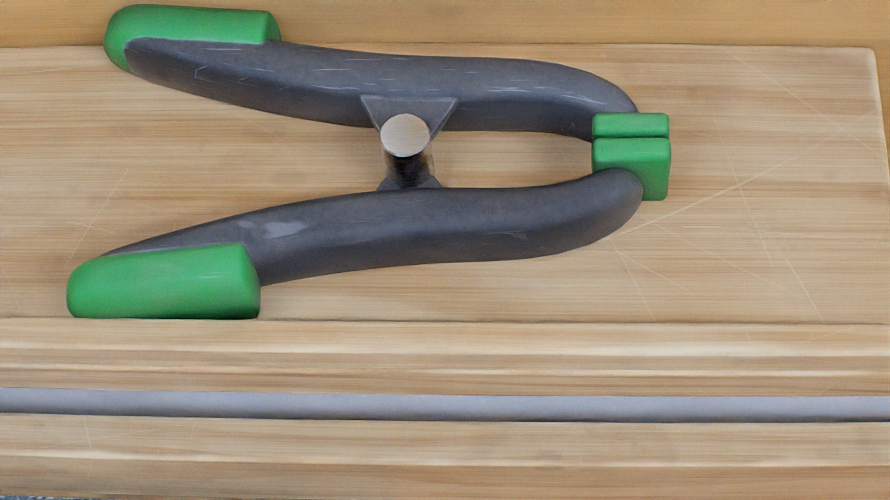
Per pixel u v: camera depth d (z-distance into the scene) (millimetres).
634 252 448
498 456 708
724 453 704
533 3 466
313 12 473
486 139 466
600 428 712
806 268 444
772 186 456
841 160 459
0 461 726
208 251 427
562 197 429
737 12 466
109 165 468
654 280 444
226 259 426
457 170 462
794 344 421
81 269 429
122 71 482
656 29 475
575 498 742
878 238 447
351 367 435
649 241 450
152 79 473
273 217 432
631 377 435
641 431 711
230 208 460
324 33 482
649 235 451
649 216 453
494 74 448
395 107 448
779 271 444
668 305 441
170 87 474
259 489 744
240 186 463
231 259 425
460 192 432
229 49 457
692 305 441
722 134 464
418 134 438
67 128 474
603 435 711
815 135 463
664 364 428
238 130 471
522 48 479
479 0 465
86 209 461
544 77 446
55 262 454
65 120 475
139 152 469
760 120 466
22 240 458
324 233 430
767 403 758
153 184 464
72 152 470
